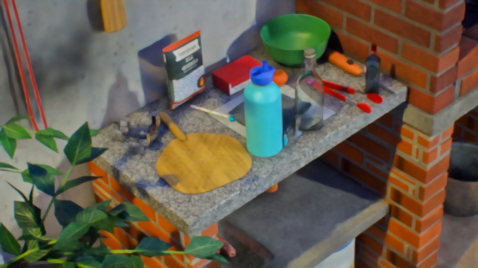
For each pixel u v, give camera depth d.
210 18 2.368
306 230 2.557
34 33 1.995
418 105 2.373
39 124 2.119
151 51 2.270
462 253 3.002
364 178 2.702
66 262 1.263
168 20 2.264
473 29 2.450
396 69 2.375
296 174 2.765
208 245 1.323
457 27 2.235
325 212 2.615
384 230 2.746
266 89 2.027
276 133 2.097
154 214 2.103
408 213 2.616
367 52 2.435
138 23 2.197
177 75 2.237
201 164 2.110
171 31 2.288
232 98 2.340
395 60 2.363
